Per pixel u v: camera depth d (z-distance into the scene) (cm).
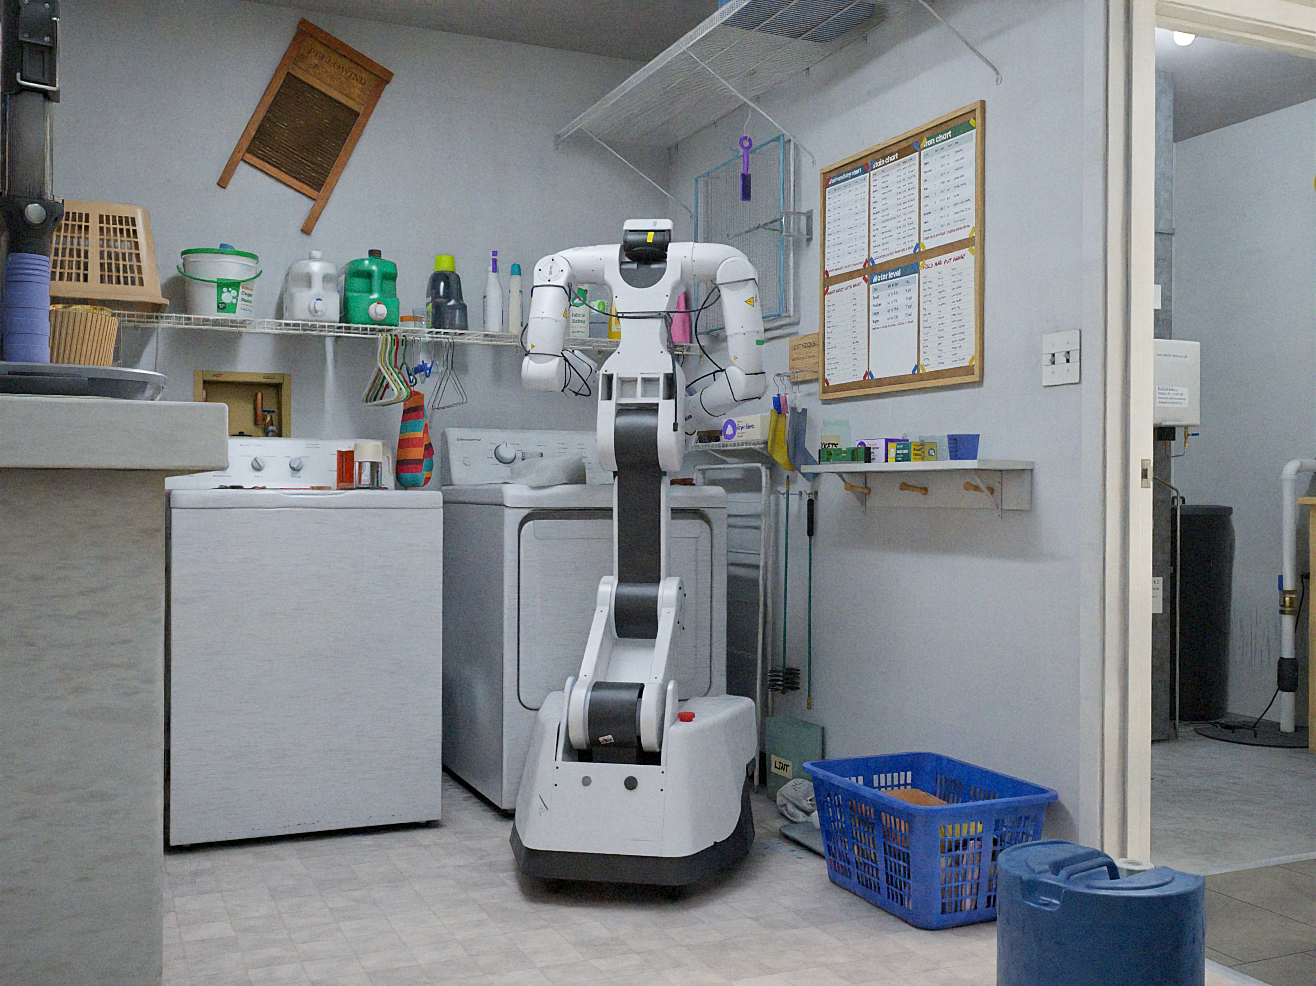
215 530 323.0
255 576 326.9
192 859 315.3
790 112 386.5
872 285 344.0
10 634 56.3
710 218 435.9
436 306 415.5
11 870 56.3
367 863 312.8
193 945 255.9
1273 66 464.1
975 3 306.1
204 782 322.2
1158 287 465.7
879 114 343.1
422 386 431.2
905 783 313.6
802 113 380.0
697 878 280.6
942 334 315.7
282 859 315.7
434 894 289.1
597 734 288.4
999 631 297.0
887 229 337.6
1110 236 266.2
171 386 399.5
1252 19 306.1
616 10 413.7
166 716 334.3
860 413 350.8
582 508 362.2
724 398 324.2
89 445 55.3
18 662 56.4
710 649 378.6
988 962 249.1
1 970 56.2
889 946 257.6
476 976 240.4
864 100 349.7
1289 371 511.4
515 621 354.3
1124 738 268.3
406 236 428.8
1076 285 274.4
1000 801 266.8
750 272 316.6
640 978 239.9
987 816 267.8
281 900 284.2
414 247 429.9
